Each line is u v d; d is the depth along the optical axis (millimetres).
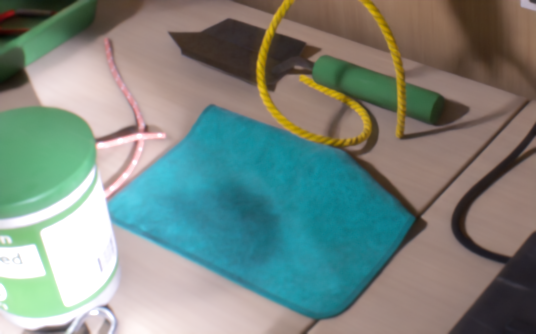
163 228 800
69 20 1036
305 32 1038
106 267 724
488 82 970
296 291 735
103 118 934
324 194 805
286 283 743
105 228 720
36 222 662
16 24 1081
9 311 706
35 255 673
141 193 838
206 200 826
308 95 946
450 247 768
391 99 897
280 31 1043
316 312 717
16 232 660
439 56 992
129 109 944
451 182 835
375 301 726
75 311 711
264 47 864
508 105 913
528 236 704
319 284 740
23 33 1055
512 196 811
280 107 933
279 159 846
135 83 980
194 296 740
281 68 966
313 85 950
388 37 821
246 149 871
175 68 998
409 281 741
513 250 760
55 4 1111
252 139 875
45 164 678
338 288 736
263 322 715
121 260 775
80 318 710
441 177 837
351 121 909
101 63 1013
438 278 741
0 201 648
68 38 1047
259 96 950
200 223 803
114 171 868
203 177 851
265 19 1064
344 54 1000
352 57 994
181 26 1063
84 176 678
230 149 878
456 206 798
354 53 1000
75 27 1048
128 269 767
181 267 766
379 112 917
